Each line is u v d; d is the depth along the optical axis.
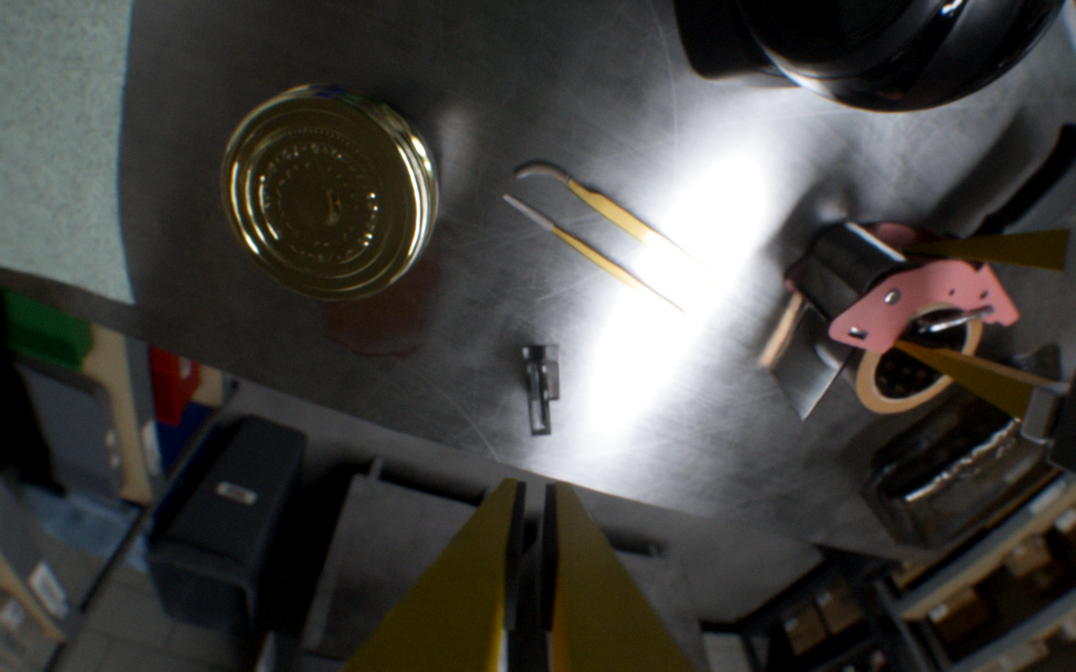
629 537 2.027
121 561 0.770
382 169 0.152
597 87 0.201
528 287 0.263
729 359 0.313
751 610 2.789
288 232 0.160
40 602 0.502
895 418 0.379
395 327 0.267
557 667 0.054
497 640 0.058
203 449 1.281
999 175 0.243
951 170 0.240
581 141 0.216
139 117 0.170
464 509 1.506
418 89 0.191
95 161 0.174
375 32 0.172
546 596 0.068
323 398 0.293
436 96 0.194
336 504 1.682
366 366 0.282
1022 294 0.308
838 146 0.228
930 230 0.253
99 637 1.127
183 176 0.193
